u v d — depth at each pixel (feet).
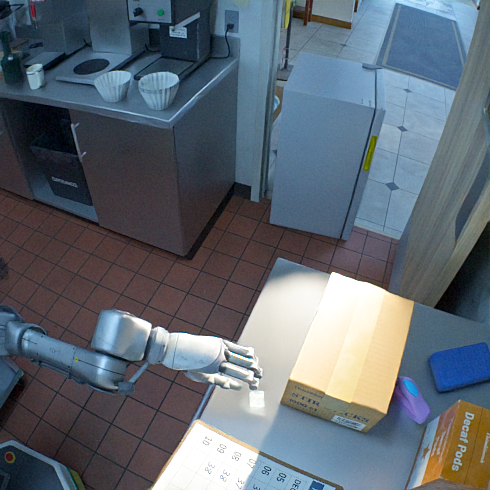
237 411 2.517
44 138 6.775
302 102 5.669
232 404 2.548
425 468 1.993
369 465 2.263
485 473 1.709
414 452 2.303
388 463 2.264
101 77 4.971
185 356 2.168
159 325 6.218
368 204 8.187
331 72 6.085
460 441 1.859
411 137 10.000
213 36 5.822
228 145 6.935
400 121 10.503
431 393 2.589
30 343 2.336
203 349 2.191
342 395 2.175
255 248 7.313
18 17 6.781
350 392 2.187
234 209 7.938
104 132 5.288
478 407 1.988
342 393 2.184
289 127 6.043
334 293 2.643
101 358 2.045
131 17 4.623
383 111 5.395
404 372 2.708
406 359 2.778
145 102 4.975
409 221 6.642
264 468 2.244
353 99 5.516
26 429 4.875
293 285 3.199
